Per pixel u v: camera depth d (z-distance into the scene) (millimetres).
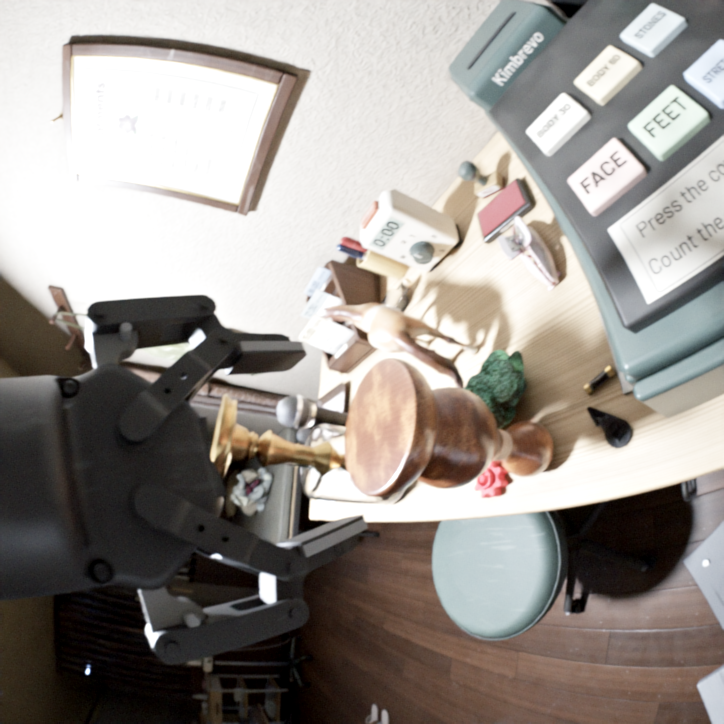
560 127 146
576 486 224
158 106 367
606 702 380
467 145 433
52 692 1355
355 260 715
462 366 409
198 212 596
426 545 1415
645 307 115
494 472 304
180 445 110
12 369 1475
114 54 262
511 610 436
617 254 129
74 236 621
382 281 696
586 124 131
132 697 3171
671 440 153
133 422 96
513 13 139
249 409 1425
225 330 143
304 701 1934
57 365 1368
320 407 523
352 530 135
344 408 705
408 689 1109
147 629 84
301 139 455
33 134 351
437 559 659
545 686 591
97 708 2352
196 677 2247
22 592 52
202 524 97
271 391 1452
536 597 408
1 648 916
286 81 349
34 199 494
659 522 530
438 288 495
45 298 847
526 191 328
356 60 326
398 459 177
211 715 1752
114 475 91
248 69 328
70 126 354
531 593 417
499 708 677
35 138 361
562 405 259
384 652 1382
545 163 169
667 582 433
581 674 513
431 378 467
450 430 198
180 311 133
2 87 232
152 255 706
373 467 199
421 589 1336
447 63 311
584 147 137
